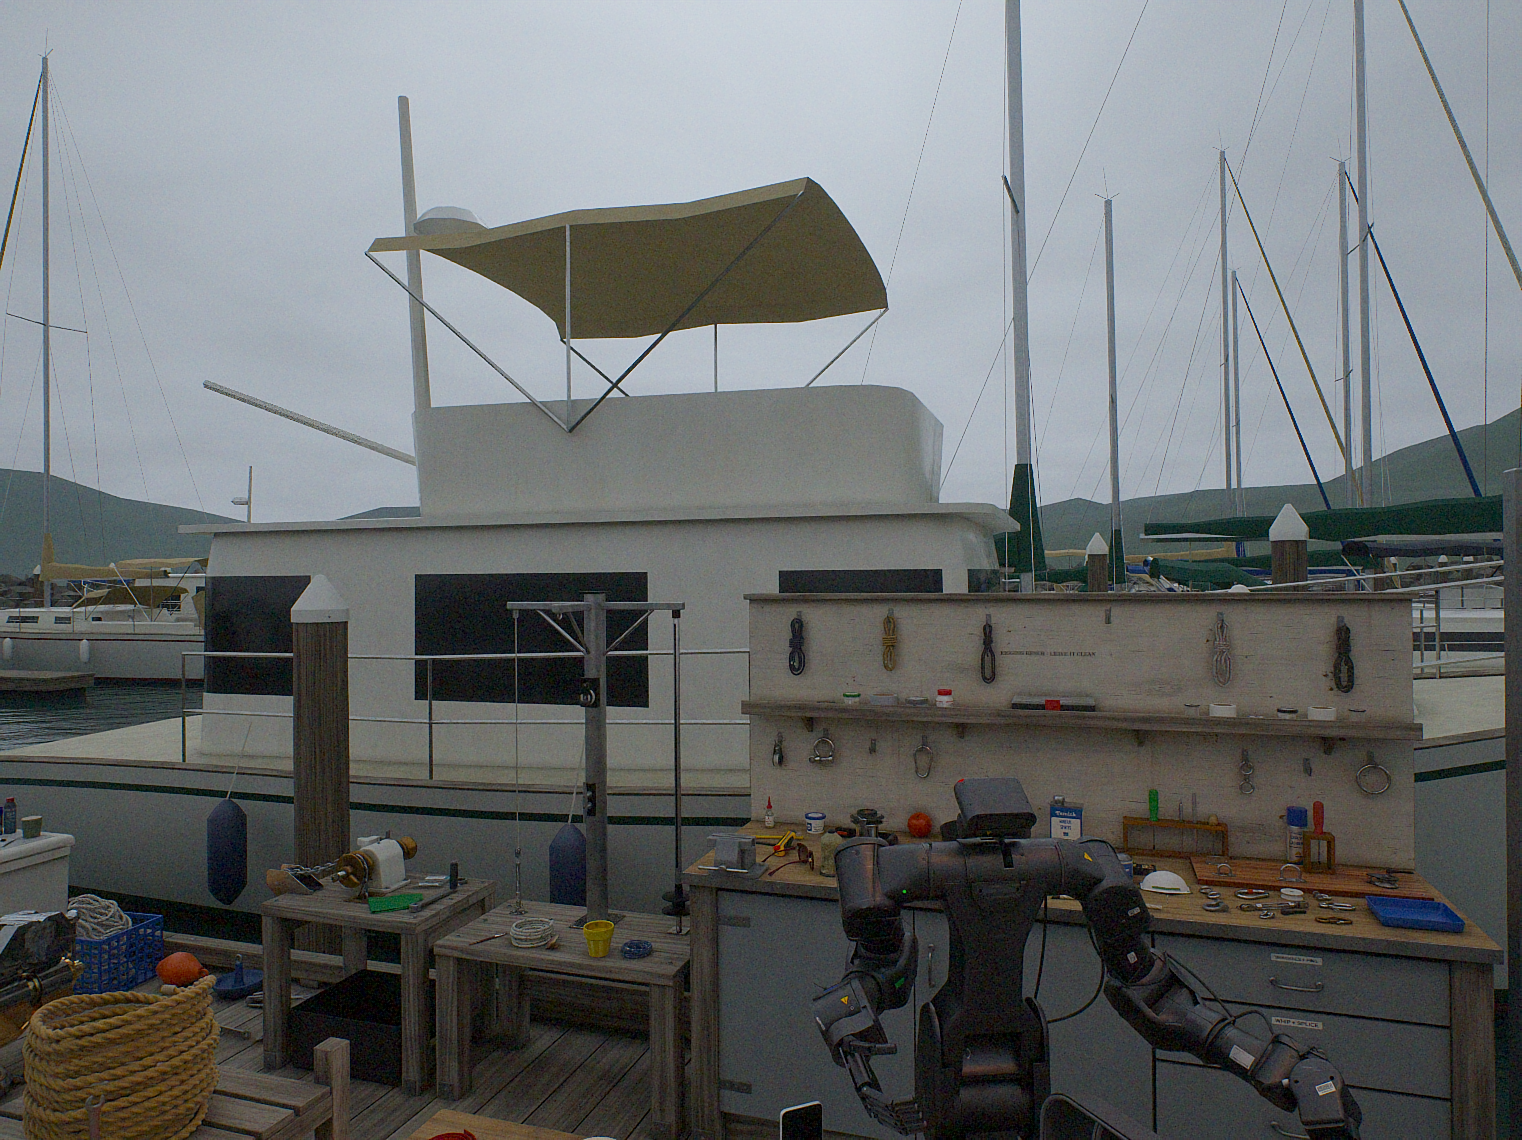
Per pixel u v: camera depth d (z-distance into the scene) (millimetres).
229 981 4401
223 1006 4230
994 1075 1787
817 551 5274
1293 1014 2610
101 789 6258
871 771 3614
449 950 3444
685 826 4877
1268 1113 2630
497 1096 3477
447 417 6051
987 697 3481
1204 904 2740
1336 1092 1560
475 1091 3510
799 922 3044
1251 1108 2643
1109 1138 1338
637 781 5226
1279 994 2621
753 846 3145
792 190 5401
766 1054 3078
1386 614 3091
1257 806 3207
